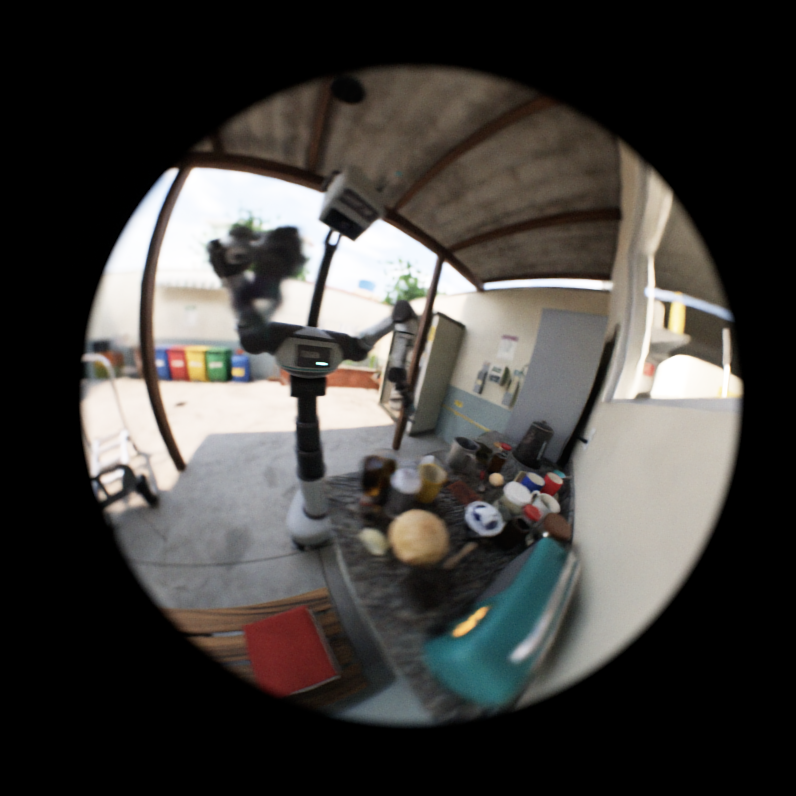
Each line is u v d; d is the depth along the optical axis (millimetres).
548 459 752
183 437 738
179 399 1082
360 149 335
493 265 1403
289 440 1481
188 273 971
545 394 798
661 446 82
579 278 857
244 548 428
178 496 367
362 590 154
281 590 343
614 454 229
